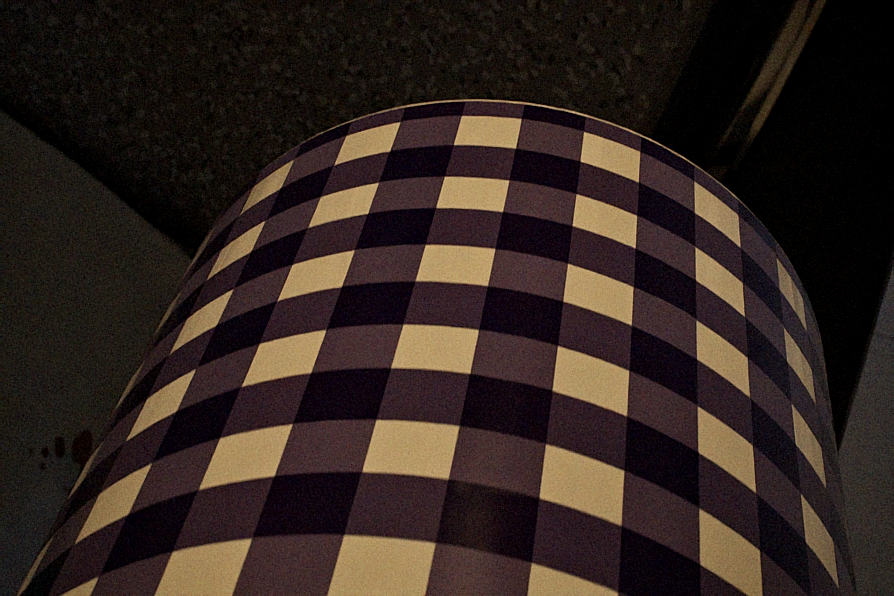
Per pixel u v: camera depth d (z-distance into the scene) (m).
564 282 0.128
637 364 0.122
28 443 0.553
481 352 0.117
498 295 0.124
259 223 0.148
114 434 0.129
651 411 0.117
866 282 1.337
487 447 0.108
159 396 0.127
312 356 0.119
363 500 0.102
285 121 0.481
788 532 0.118
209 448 0.113
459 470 0.105
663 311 0.130
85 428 0.538
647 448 0.113
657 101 0.449
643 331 0.126
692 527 0.109
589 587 0.099
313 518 0.101
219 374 0.123
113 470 0.121
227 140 0.491
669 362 0.124
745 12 0.659
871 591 0.591
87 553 0.110
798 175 1.330
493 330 0.120
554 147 0.148
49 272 0.518
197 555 0.101
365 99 0.468
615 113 0.439
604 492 0.107
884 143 1.294
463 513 0.101
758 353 0.136
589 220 0.138
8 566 0.575
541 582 0.097
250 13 0.474
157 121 0.499
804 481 0.128
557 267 0.130
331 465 0.106
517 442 0.109
